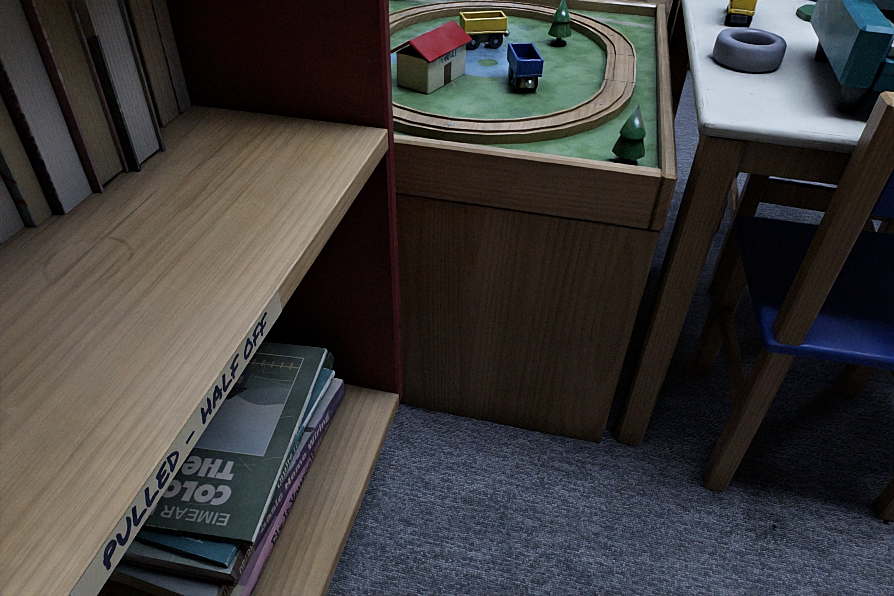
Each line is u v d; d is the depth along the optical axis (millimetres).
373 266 688
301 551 651
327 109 582
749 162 642
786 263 804
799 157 627
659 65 882
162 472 313
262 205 480
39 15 407
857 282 778
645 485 882
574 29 1032
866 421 972
